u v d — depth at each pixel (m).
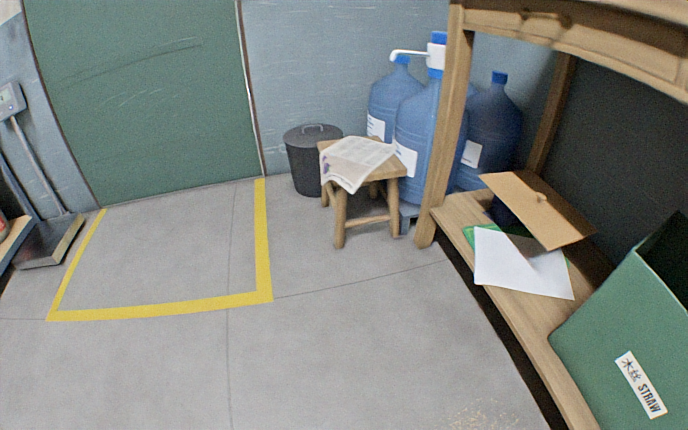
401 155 0.908
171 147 1.129
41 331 0.593
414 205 0.998
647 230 0.478
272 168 1.352
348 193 1.236
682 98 0.135
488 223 0.762
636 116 0.462
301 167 1.113
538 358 0.424
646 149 0.453
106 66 0.808
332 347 0.681
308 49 1.034
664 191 0.413
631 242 0.536
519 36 0.356
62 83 0.760
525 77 0.854
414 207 0.989
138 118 0.998
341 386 0.593
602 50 0.222
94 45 0.735
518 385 0.535
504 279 0.593
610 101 0.536
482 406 0.512
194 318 0.739
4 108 0.621
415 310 0.762
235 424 0.502
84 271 0.850
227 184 1.328
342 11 0.958
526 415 0.465
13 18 0.471
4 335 0.521
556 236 0.509
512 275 0.599
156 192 1.247
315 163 1.091
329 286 0.845
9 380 0.398
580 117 0.664
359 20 0.996
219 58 0.958
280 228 1.063
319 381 0.604
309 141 1.060
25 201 0.923
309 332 0.718
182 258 0.935
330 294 0.820
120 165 1.097
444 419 0.502
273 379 0.606
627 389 0.235
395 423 0.509
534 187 0.664
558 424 0.419
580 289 0.536
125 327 0.683
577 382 0.351
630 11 0.155
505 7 0.358
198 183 1.287
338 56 1.081
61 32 0.633
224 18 0.862
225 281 0.858
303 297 0.813
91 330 0.650
